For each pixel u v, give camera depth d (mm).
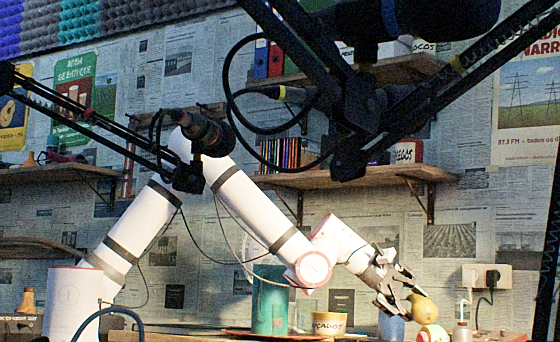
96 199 3562
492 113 2462
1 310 3871
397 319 2399
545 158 2341
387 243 2623
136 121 3447
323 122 2855
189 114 1193
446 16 636
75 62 3800
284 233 1858
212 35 3266
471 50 884
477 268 2378
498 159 2428
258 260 2592
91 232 3551
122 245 1964
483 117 2479
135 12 3542
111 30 3627
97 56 3708
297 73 2671
